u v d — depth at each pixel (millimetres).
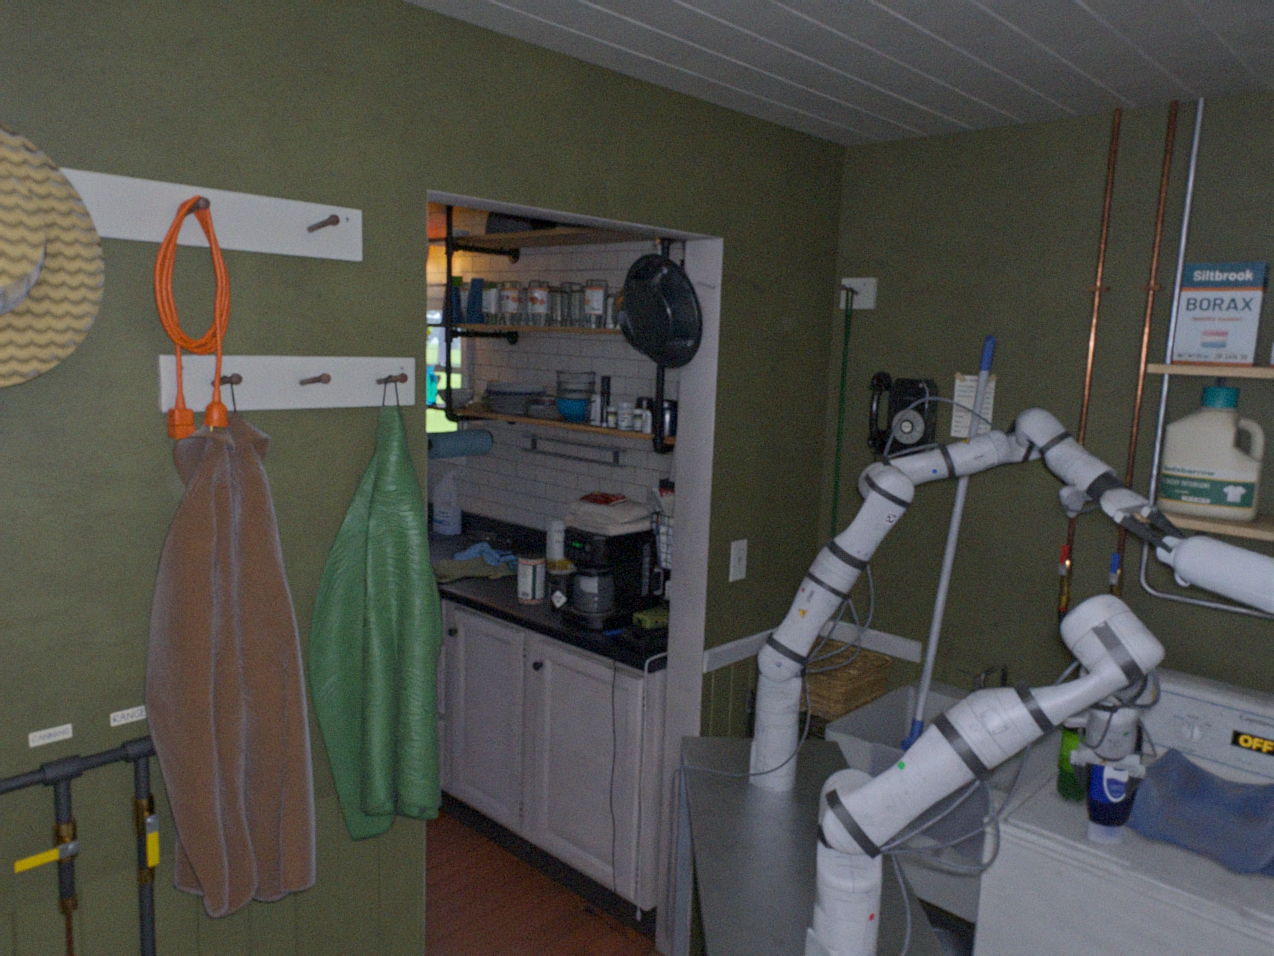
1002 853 1826
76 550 1432
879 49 1882
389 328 1771
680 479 2621
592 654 2864
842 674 2891
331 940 1854
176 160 1464
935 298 2658
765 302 2624
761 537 2758
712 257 2479
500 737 3198
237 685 1512
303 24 1581
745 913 1576
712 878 1674
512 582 3444
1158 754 2132
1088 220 2369
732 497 2628
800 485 2875
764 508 2750
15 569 1377
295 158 1600
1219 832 1782
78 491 1423
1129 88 2106
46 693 1428
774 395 2713
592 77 2057
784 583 2880
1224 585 1563
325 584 1725
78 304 1329
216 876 1503
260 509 1511
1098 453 2399
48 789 1448
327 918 1841
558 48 1950
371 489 1729
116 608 1484
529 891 3113
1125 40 1787
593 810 2904
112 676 1493
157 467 1501
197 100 1476
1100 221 2351
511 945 2839
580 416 3366
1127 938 1683
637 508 2966
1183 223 2212
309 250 1618
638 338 2258
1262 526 2003
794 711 1989
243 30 1513
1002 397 2552
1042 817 1841
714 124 2370
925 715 2681
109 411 1440
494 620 3179
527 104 1939
